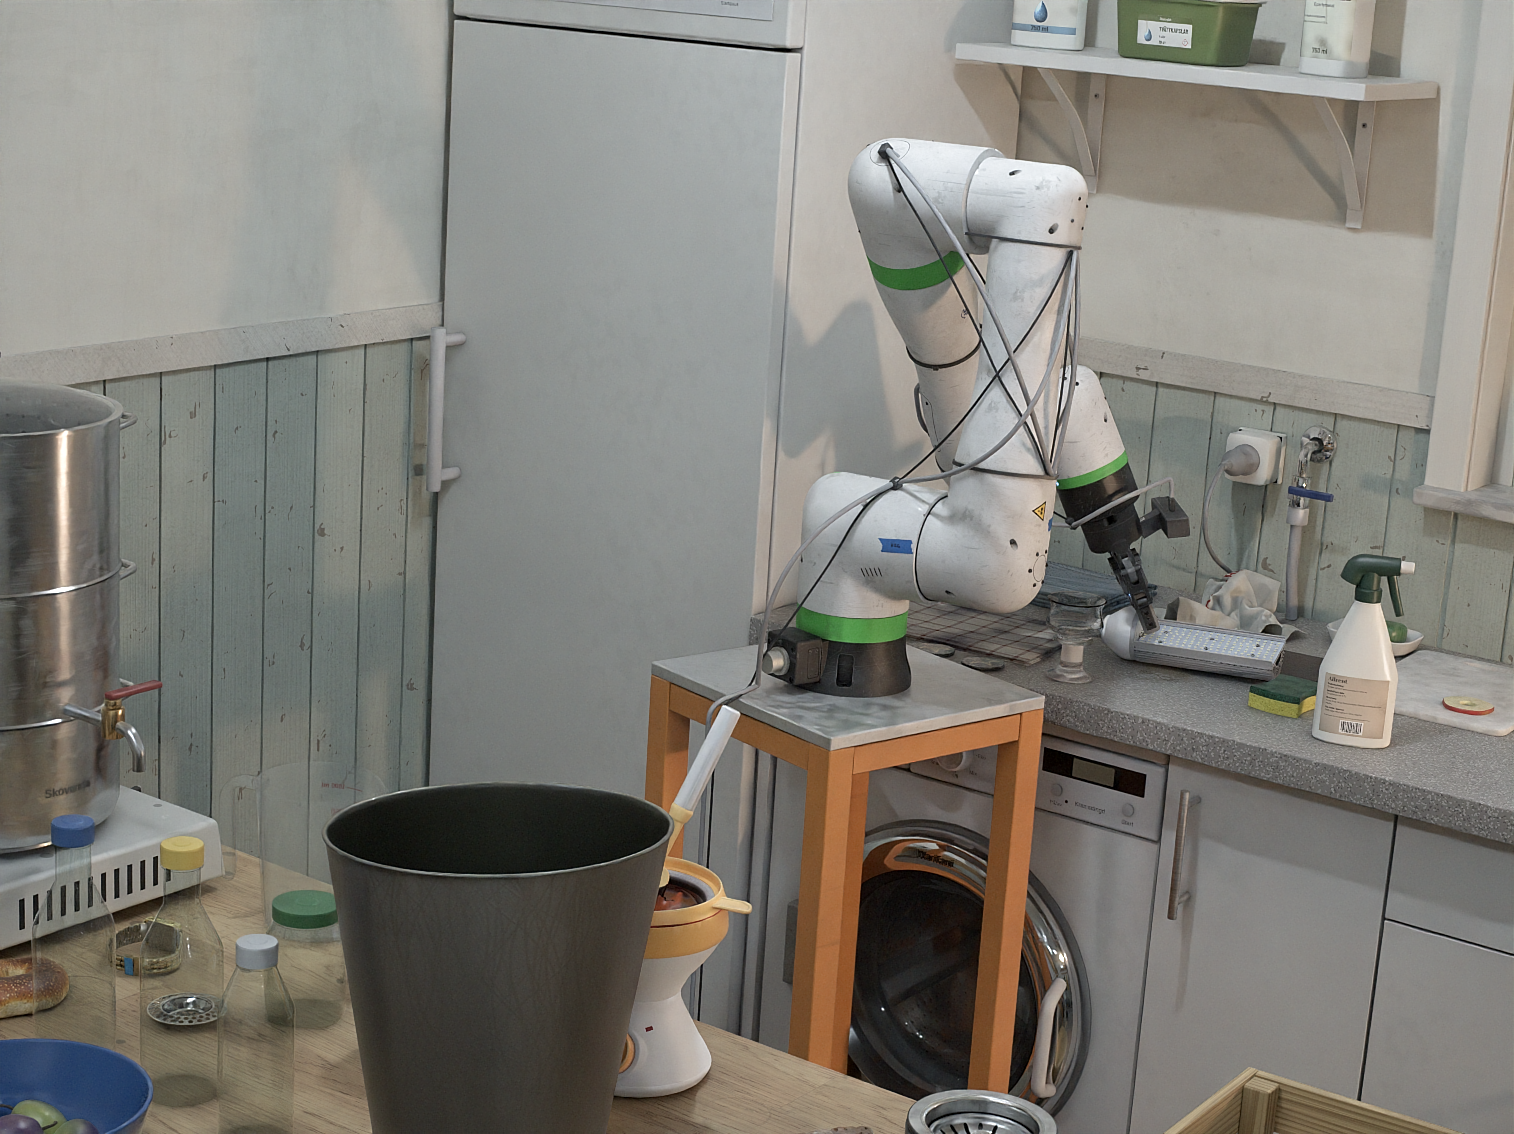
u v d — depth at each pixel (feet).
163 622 11.666
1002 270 9.856
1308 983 10.568
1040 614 12.140
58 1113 6.671
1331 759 10.271
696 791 7.346
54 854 8.109
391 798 6.703
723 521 11.852
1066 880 11.210
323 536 12.380
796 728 9.976
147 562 11.520
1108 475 11.141
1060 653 11.517
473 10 12.226
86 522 7.935
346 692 12.716
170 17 11.029
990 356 9.902
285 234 11.809
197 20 11.151
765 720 10.118
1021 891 10.711
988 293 9.933
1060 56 11.797
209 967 7.984
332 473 12.346
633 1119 7.175
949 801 11.504
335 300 12.144
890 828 11.752
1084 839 11.122
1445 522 11.932
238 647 12.072
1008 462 9.892
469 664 12.943
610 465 12.193
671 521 12.031
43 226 10.712
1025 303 9.830
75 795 8.102
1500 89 11.394
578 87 11.937
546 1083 6.424
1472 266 11.603
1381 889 10.308
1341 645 10.401
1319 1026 10.570
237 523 11.915
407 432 12.703
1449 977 10.195
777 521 11.845
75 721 8.036
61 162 10.721
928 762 11.520
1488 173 11.489
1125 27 11.729
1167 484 12.748
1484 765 10.314
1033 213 9.777
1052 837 11.216
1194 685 11.159
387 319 12.394
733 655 10.814
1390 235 11.866
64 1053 6.774
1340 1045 10.528
